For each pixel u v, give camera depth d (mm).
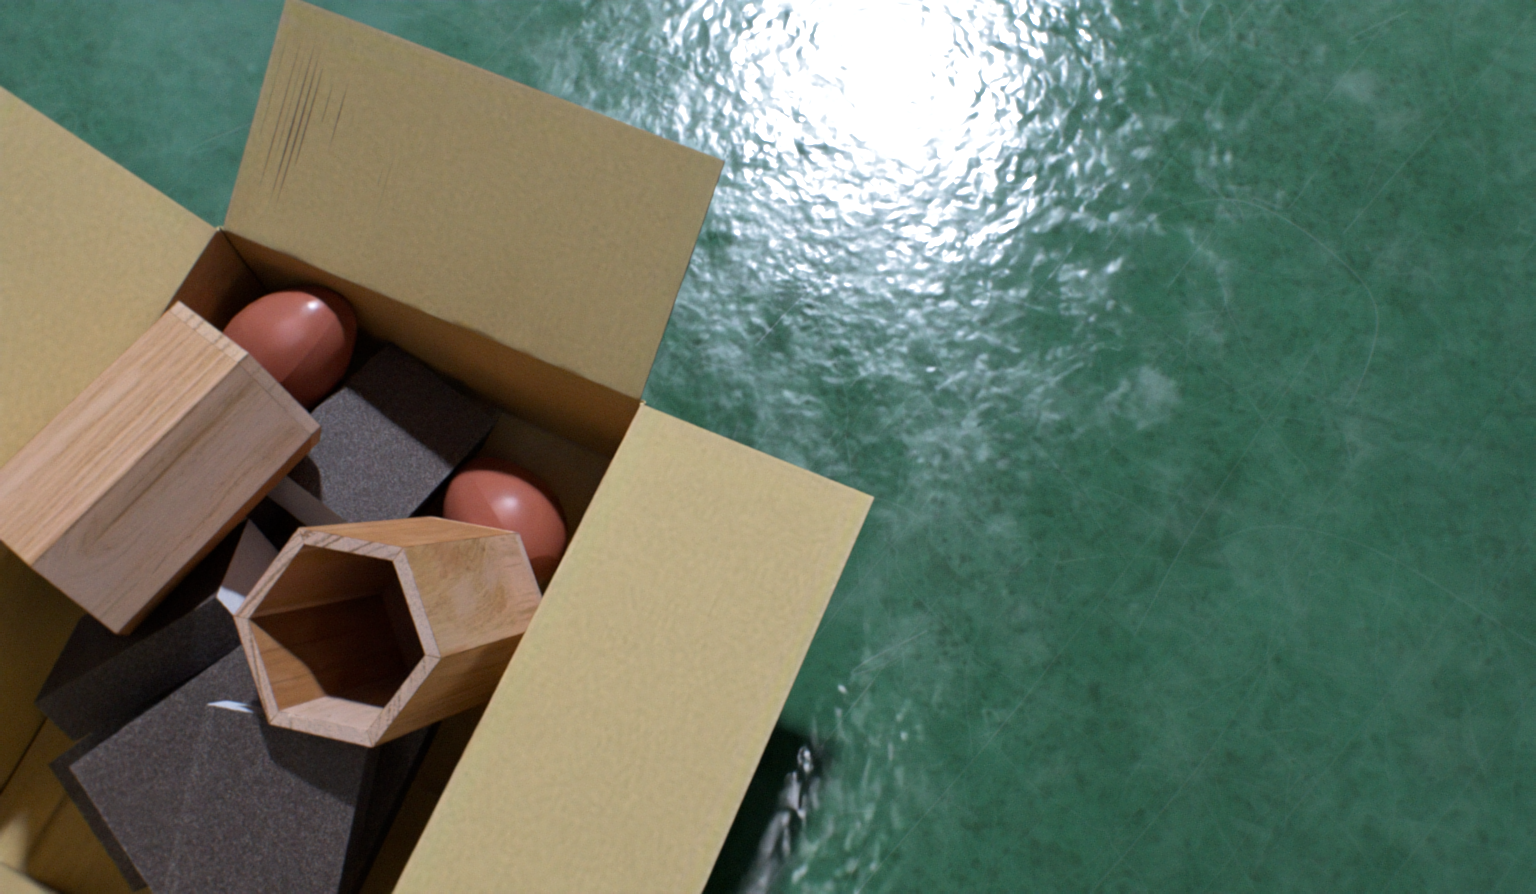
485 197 665
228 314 735
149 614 643
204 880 587
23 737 707
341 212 682
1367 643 730
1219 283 804
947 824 700
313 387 703
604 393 674
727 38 866
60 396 652
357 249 683
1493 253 810
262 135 685
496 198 664
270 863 589
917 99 849
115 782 616
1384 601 738
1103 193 826
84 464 589
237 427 610
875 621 737
